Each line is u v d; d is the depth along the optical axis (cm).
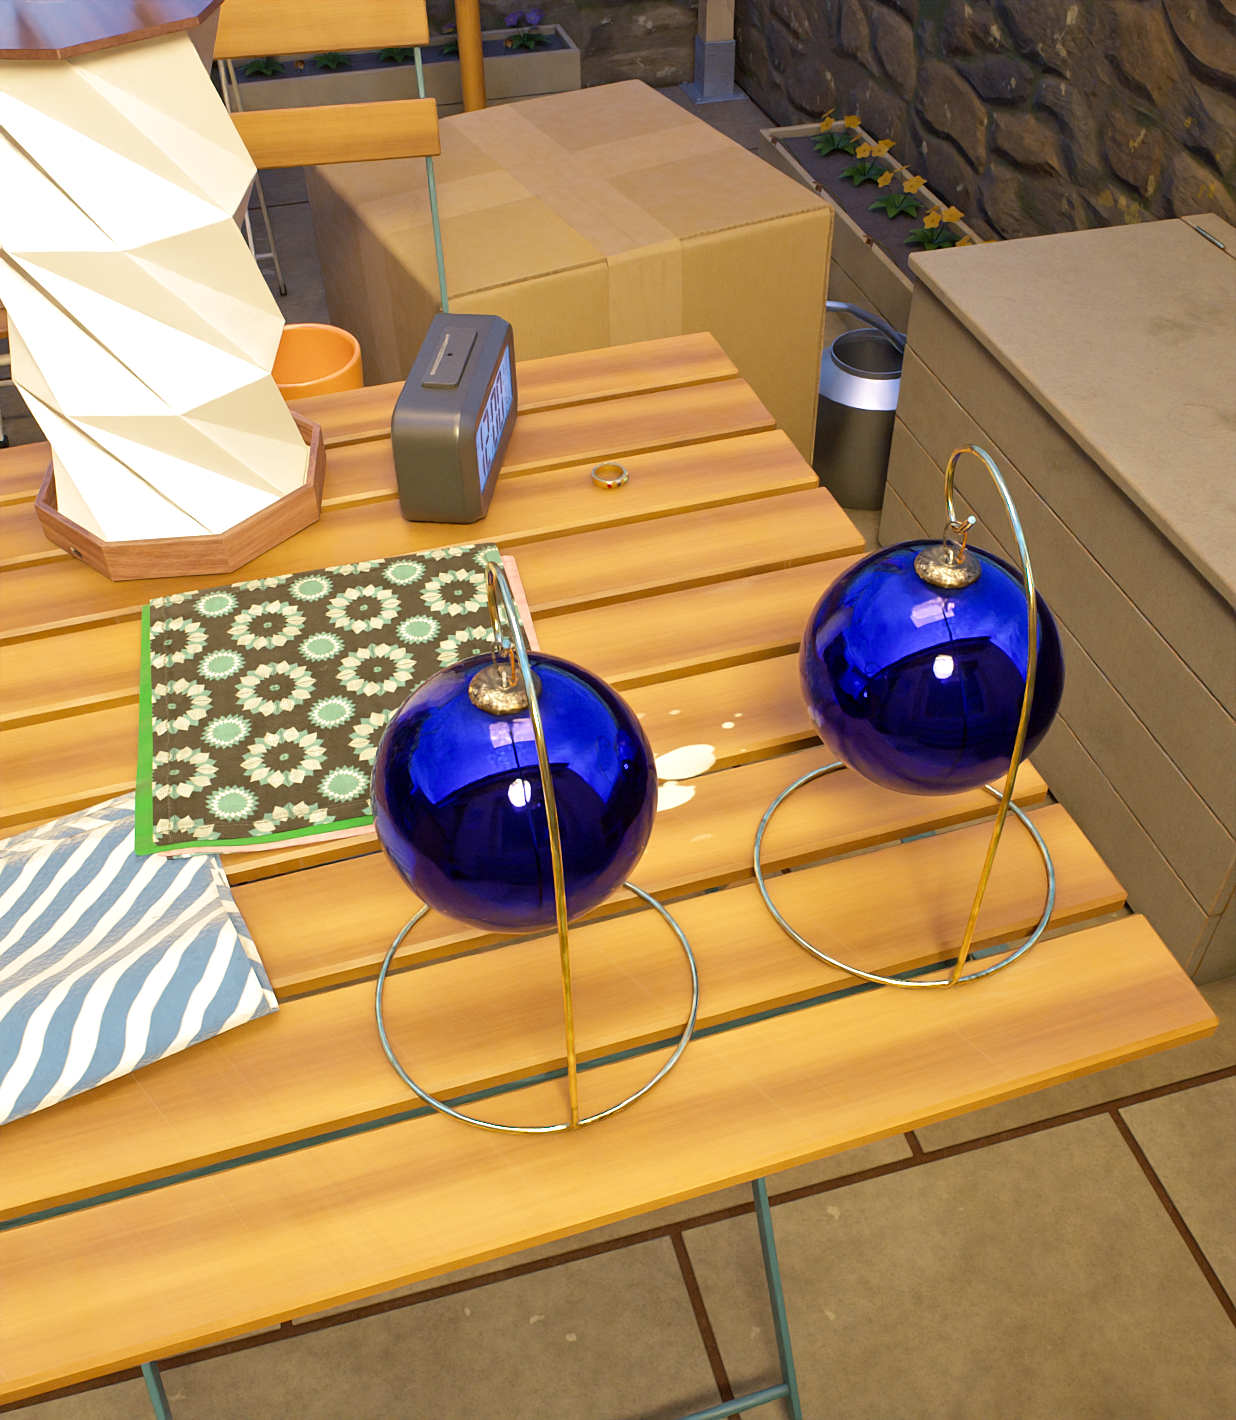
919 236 236.0
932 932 56.6
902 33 252.4
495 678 44.8
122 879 58.3
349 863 59.6
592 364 91.0
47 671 68.9
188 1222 47.6
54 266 63.5
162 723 65.5
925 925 56.8
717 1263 122.2
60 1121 50.5
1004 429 155.1
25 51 55.6
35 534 77.6
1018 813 61.0
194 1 59.9
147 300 65.8
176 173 62.7
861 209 247.5
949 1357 115.9
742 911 57.5
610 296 155.4
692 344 92.8
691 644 70.0
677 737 65.1
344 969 55.7
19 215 62.1
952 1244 123.2
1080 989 54.4
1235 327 152.6
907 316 223.2
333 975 55.7
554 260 152.2
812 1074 51.7
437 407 73.2
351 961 55.8
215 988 52.3
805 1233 124.1
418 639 69.8
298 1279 46.1
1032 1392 113.7
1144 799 141.4
